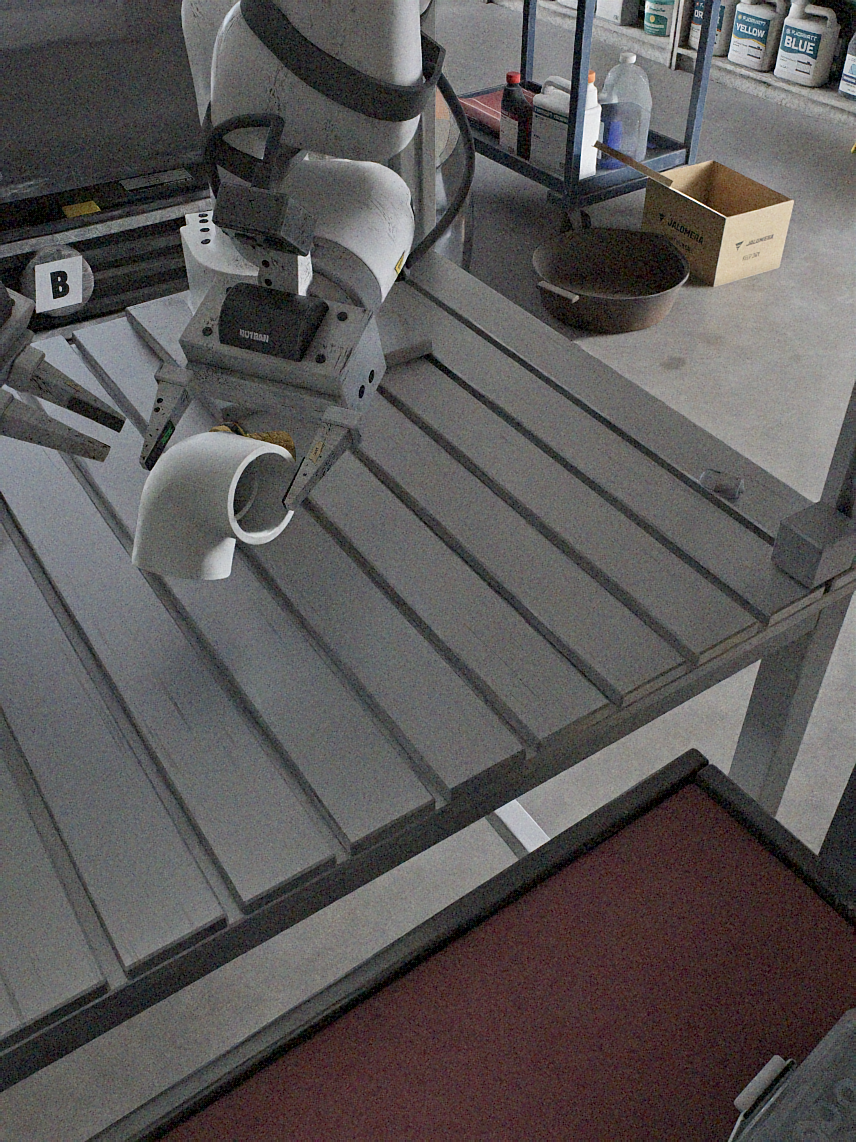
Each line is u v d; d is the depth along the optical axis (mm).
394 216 678
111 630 674
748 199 3043
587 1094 403
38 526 751
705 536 742
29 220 1625
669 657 656
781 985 435
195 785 584
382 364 674
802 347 2697
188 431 839
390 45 588
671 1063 411
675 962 442
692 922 456
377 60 589
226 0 740
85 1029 531
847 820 542
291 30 584
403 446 824
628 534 744
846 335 2742
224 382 653
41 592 701
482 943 449
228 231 590
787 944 448
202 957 554
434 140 1012
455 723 617
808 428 2428
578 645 664
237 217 576
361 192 671
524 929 454
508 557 726
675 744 1747
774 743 846
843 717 1790
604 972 439
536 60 4451
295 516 759
